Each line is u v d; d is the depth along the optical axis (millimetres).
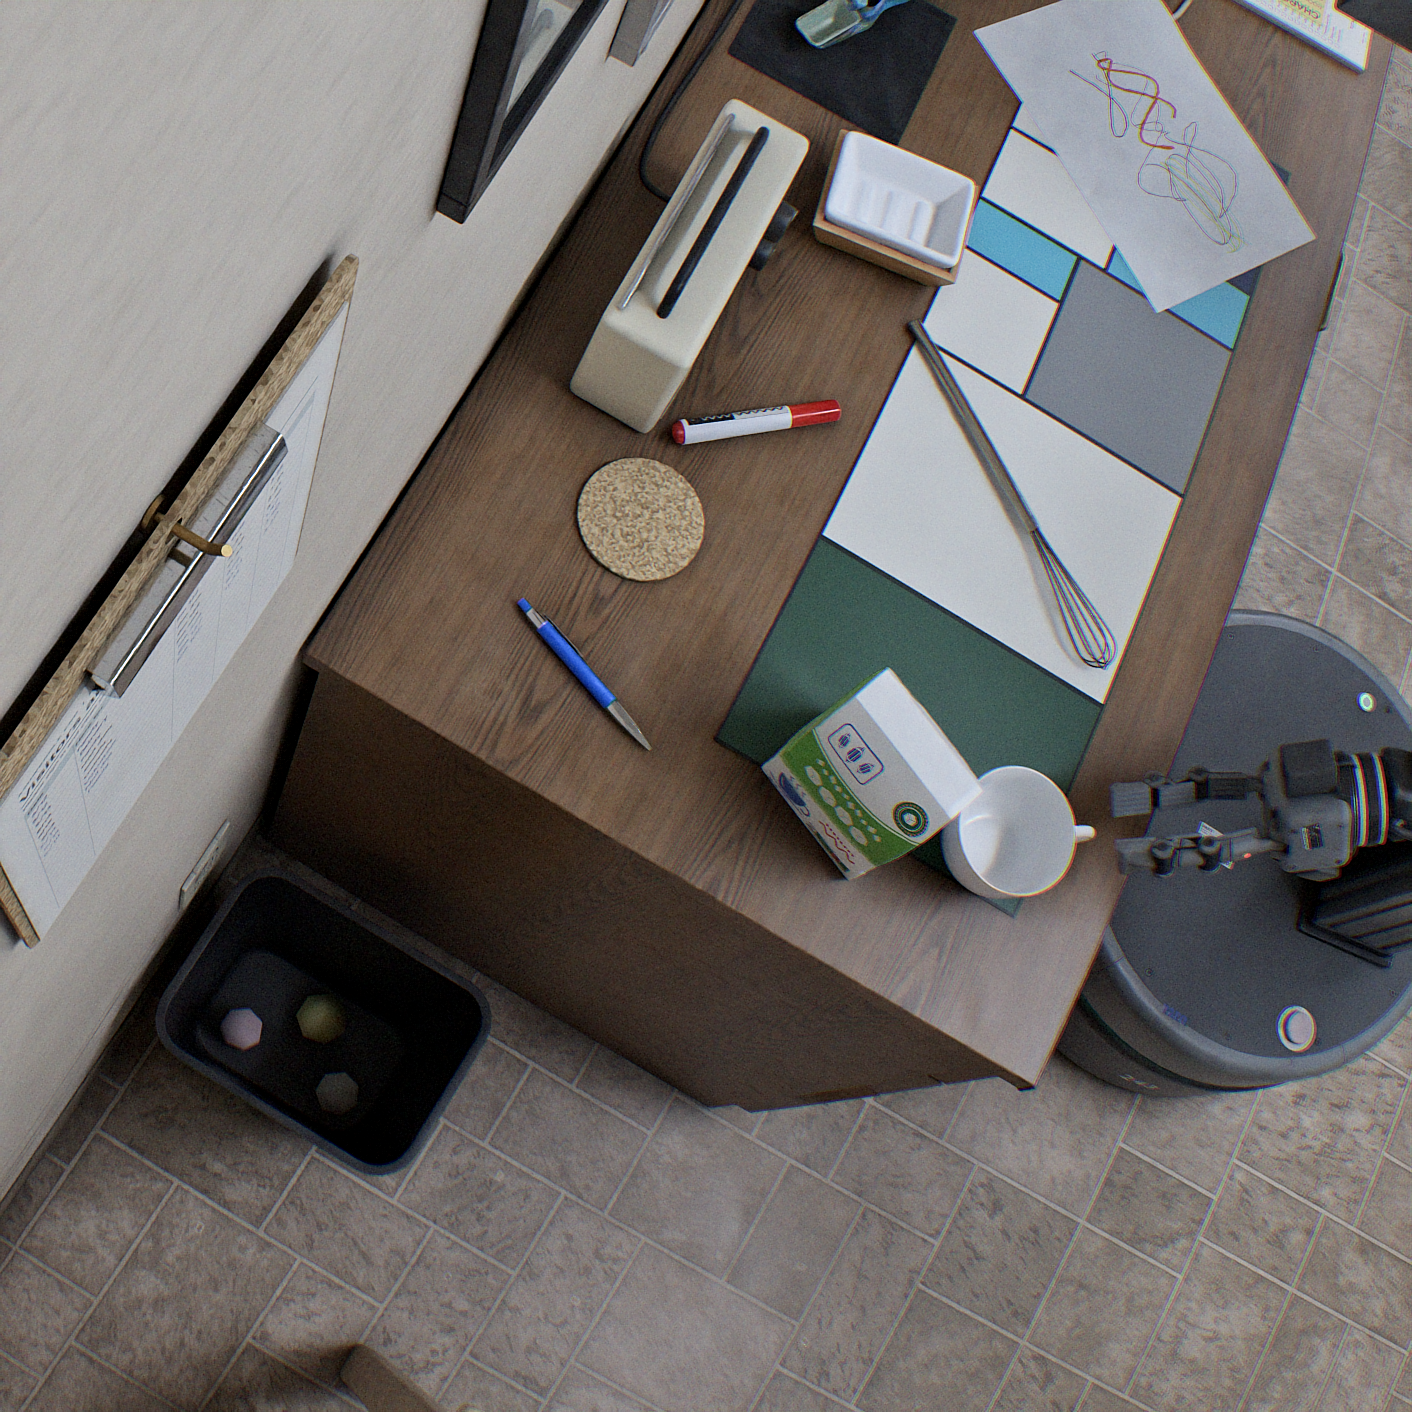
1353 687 1710
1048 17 1461
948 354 1325
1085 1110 1778
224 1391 1680
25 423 393
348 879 1839
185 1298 1720
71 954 1021
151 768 805
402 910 1815
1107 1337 1671
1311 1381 1631
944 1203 1743
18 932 745
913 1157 1766
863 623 1237
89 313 392
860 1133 1779
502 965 1766
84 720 588
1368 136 1420
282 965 1860
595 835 1194
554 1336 1699
